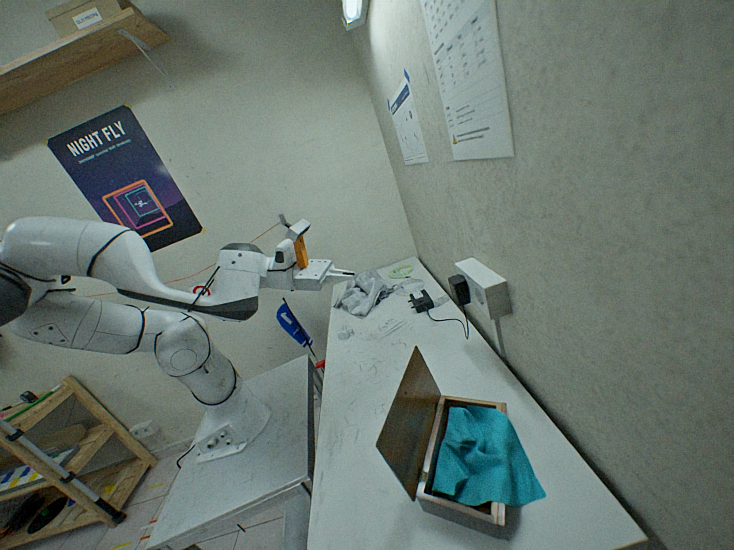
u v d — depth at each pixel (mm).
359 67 1130
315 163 1252
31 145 1127
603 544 331
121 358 1536
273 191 1280
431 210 860
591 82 220
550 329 418
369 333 931
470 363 663
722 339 192
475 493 413
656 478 304
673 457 271
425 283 1117
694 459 247
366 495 477
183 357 576
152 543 575
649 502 329
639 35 177
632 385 293
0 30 985
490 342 745
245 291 581
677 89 168
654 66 175
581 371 377
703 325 202
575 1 208
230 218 1308
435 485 438
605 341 310
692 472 254
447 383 633
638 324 258
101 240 469
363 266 1457
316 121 1190
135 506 1558
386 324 945
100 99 1092
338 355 879
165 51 1054
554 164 292
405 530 413
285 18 1050
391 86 799
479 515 365
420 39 499
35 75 944
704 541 267
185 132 1161
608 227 254
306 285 635
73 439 1559
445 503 391
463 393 595
